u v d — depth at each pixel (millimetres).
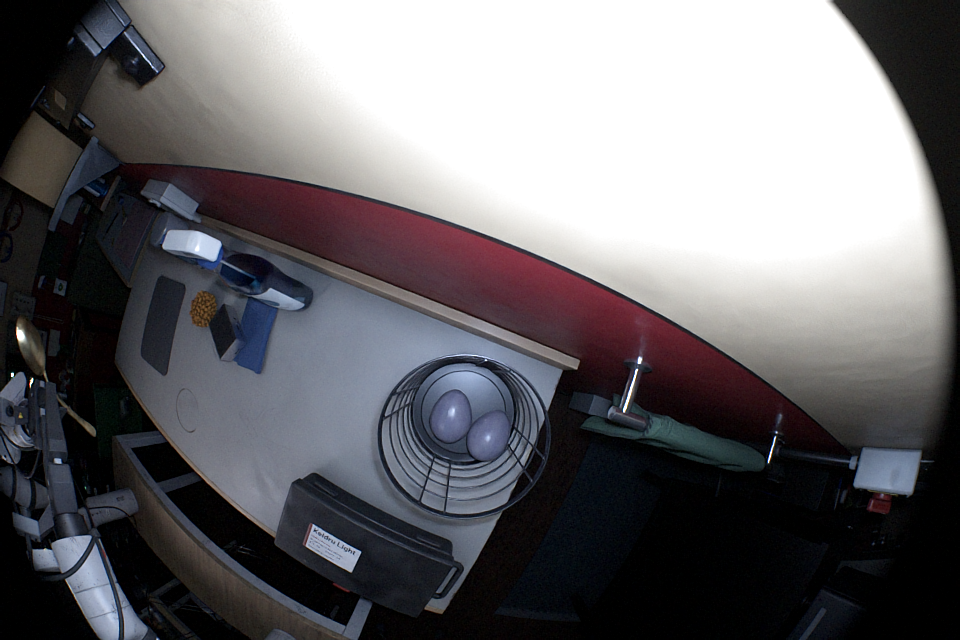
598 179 79
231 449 400
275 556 1128
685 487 863
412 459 407
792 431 203
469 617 1092
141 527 337
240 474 393
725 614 287
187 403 410
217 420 408
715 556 502
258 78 65
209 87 65
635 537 1163
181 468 1187
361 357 430
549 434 238
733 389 194
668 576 638
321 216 217
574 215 104
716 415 336
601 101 51
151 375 416
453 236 170
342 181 145
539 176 91
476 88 62
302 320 438
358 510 356
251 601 338
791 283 58
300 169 142
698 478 1206
